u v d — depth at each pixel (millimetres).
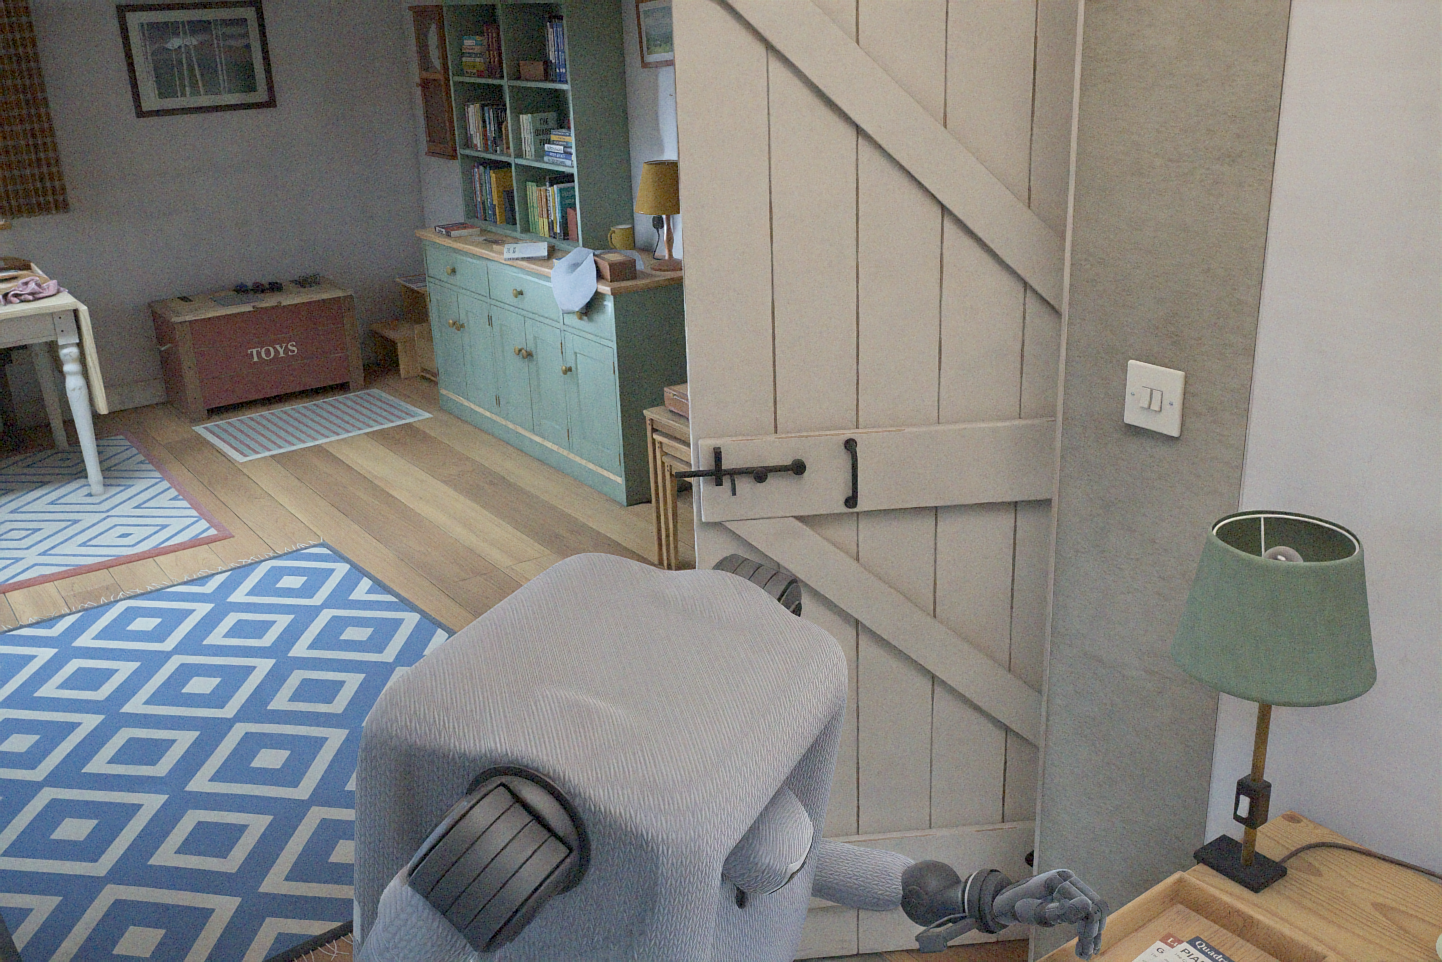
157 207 6114
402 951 1057
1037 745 2421
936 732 2414
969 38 2011
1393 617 1557
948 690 2387
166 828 3046
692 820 1092
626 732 1150
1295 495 1625
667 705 1199
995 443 2213
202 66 6057
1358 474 1552
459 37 5663
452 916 1041
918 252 2114
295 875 2866
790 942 1444
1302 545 1523
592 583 1382
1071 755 2038
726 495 2201
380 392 6349
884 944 2563
